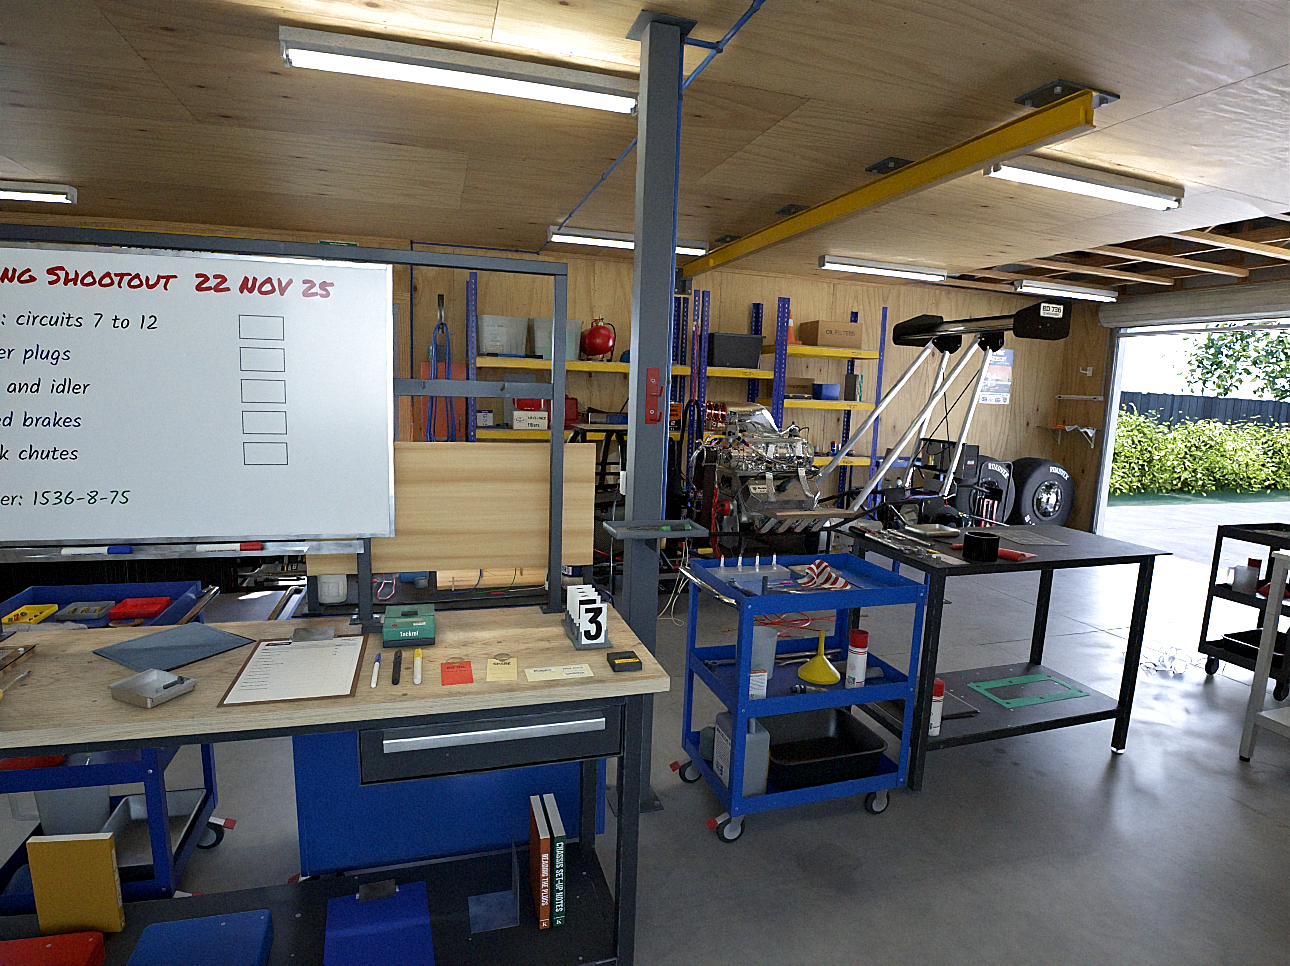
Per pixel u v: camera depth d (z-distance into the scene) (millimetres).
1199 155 2878
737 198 4001
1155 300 6359
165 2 1972
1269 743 2955
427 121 2940
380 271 1521
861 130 2866
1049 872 2117
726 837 2224
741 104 2659
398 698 1244
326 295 1495
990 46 2101
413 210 4536
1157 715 3229
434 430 5416
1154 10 1825
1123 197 3328
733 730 2156
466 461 1785
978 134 2790
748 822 2353
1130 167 3097
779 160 3301
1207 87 2250
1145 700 3396
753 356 6059
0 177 3804
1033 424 7713
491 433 5396
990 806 2474
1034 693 2946
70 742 1077
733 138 3033
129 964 1312
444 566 1807
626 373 6210
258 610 4267
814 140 3011
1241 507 10398
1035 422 7717
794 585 2413
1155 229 4157
